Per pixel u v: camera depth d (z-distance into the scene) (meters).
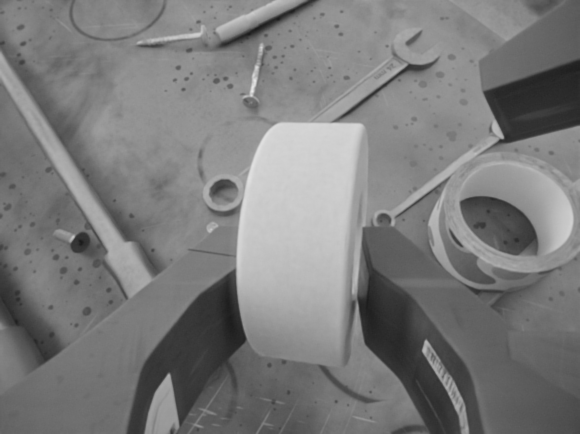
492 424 0.056
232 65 0.424
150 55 0.434
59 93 0.419
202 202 0.364
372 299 0.095
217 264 0.093
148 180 0.375
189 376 0.085
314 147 0.091
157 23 0.451
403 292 0.084
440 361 0.073
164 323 0.076
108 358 0.068
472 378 0.063
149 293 0.084
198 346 0.087
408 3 0.448
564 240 0.279
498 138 0.371
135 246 0.323
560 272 0.328
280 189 0.086
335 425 0.292
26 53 0.442
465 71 0.409
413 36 0.419
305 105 0.401
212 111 0.402
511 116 0.093
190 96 0.411
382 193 0.361
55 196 0.372
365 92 0.395
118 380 0.064
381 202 0.357
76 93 0.418
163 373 0.074
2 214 0.367
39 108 0.389
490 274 0.287
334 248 0.081
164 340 0.073
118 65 0.430
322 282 0.082
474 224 0.346
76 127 0.401
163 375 0.074
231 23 0.423
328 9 0.450
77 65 0.432
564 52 0.077
